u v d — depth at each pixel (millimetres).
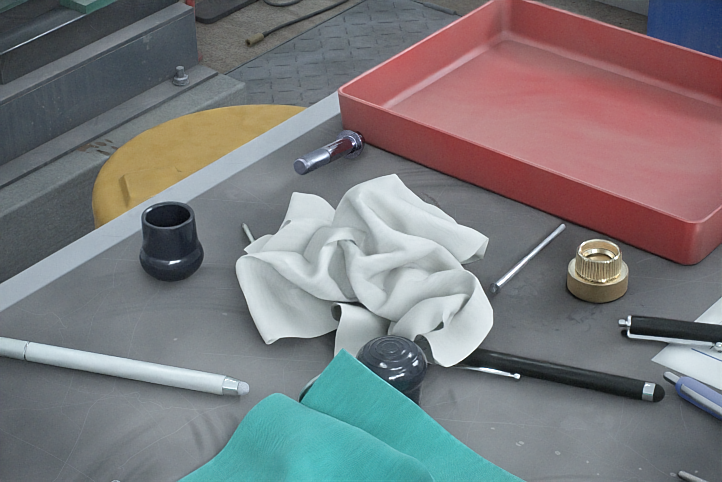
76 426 780
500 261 887
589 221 904
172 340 835
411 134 961
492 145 983
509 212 927
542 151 976
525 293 861
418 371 761
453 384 800
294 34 3141
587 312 846
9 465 758
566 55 1076
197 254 872
